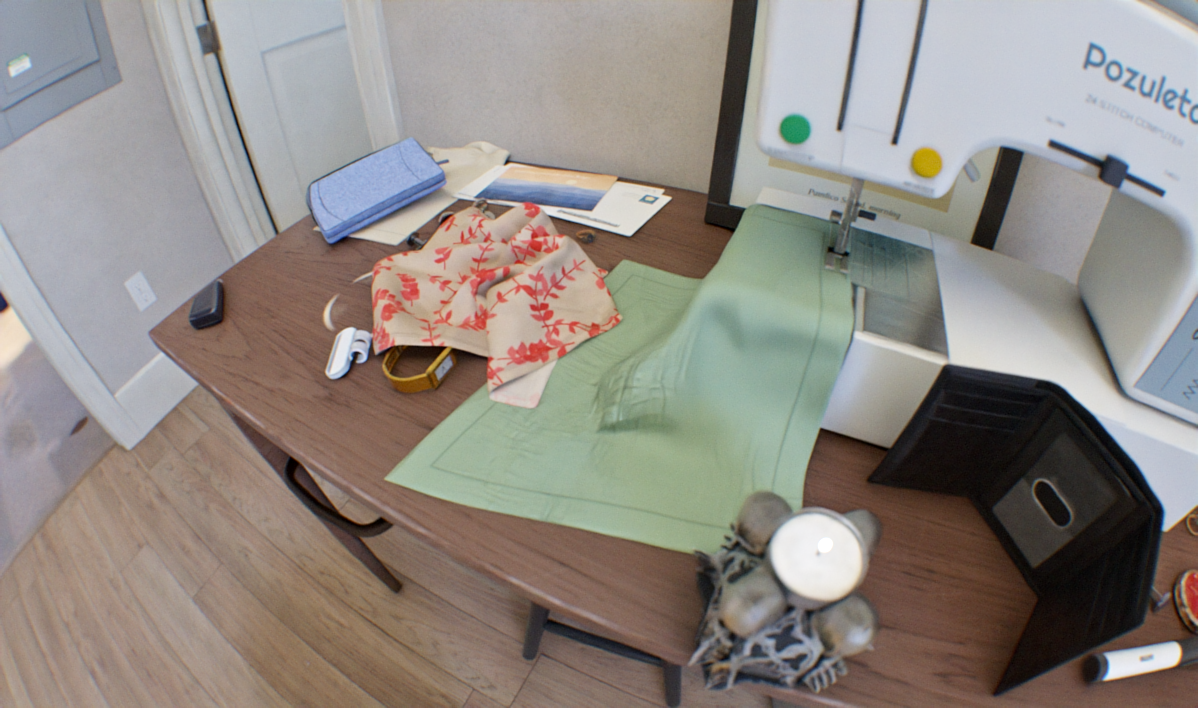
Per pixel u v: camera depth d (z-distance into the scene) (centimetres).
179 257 121.8
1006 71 15.6
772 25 19.6
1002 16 14.2
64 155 76.8
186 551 93.8
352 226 51.5
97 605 77.2
